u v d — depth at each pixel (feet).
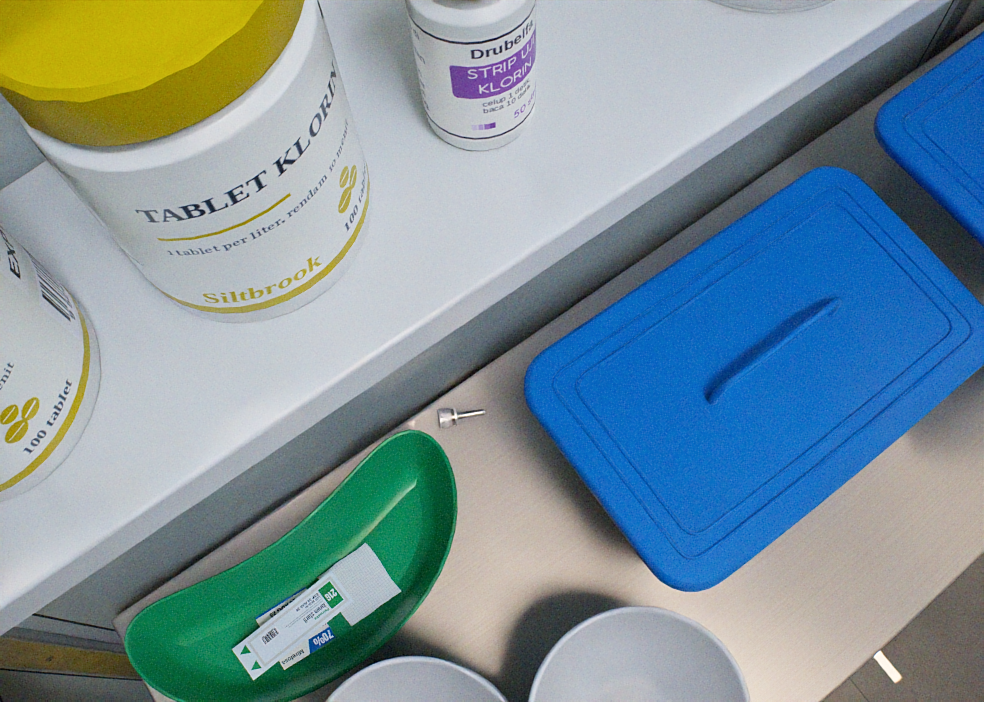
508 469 2.442
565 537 2.358
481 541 2.367
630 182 0.996
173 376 0.934
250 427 0.906
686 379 2.057
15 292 0.753
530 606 2.290
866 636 2.194
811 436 1.982
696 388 2.047
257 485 2.374
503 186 1.003
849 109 2.995
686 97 1.039
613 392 2.056
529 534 2.367
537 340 2.590
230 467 0.925
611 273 2.789
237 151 0.683
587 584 2.304
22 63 0.593
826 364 2.049
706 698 1.907
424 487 2.421
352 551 2.370
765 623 2.230
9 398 0.761
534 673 2.221
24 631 2.149
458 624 2.283
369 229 0.991
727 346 2.083
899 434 1.971
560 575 2.318
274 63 0.675
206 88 0.613
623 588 2.294
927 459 2.371
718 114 1.027
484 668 2.233
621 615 1.905
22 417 0.789
